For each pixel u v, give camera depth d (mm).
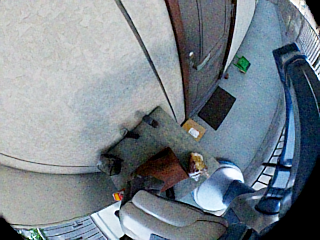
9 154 121
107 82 267
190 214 53
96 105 287
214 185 611
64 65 173
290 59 57
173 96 570
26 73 121
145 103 437
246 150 777
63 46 151
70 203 250
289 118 92
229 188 505
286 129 98
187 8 287
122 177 399
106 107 316
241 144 848
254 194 152
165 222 55
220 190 553
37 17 86
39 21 93
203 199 574
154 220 61
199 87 888
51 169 301
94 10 145
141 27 227
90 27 163
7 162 111
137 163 412
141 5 188
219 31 538
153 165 296
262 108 861
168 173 257
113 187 588
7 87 95
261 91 947
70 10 119
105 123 357
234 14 500
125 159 439
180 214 57
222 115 1118
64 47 154
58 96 197
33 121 173
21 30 76
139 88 359
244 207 115
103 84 263
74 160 371
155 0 195
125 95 337
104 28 181
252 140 787
